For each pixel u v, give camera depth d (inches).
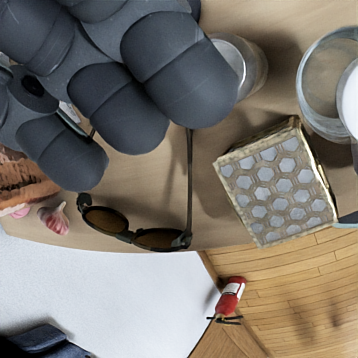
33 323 9.30
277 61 11.75
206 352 22.40
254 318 36.54
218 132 12.02
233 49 8.25
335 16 11.31
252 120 11.70
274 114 11.49
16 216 13.59
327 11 11.43
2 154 10.73
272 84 11.69
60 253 19.90
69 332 11.55
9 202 9.67
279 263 38.63
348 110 3.45
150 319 21.80
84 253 22.61
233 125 11.89
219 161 9.54
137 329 18.71
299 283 36.44
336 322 30.42
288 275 37.53
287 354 29.86
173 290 29.71
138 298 23.58
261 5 12.23
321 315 32.44
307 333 31.44
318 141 10.81
